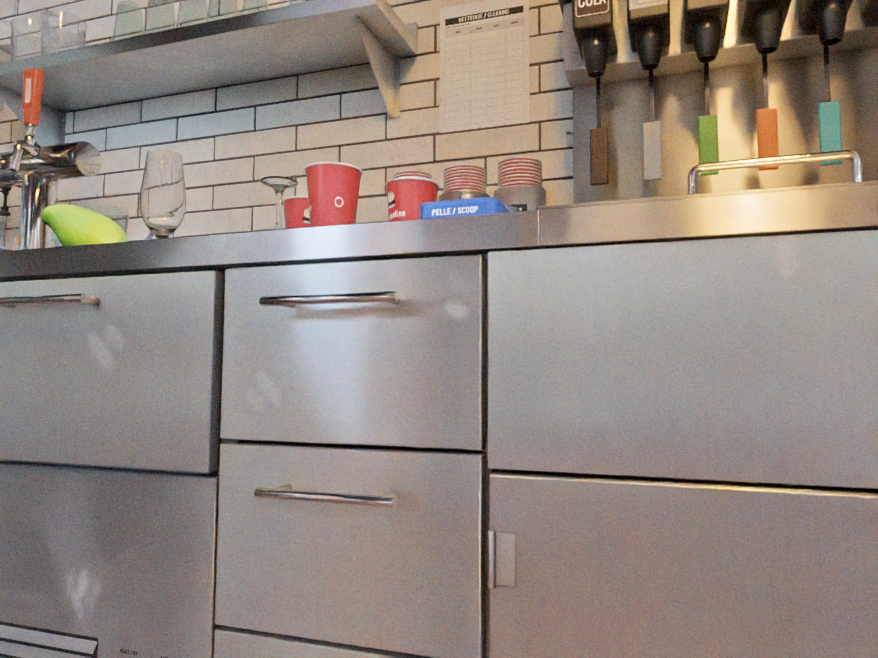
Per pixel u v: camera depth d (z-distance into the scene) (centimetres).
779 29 102.5
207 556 85.6
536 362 72.5
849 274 63.4
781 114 115.7
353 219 102.1
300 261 83.9
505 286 74.3
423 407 76.2
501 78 148.7
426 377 76.3
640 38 108.7
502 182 133.2
